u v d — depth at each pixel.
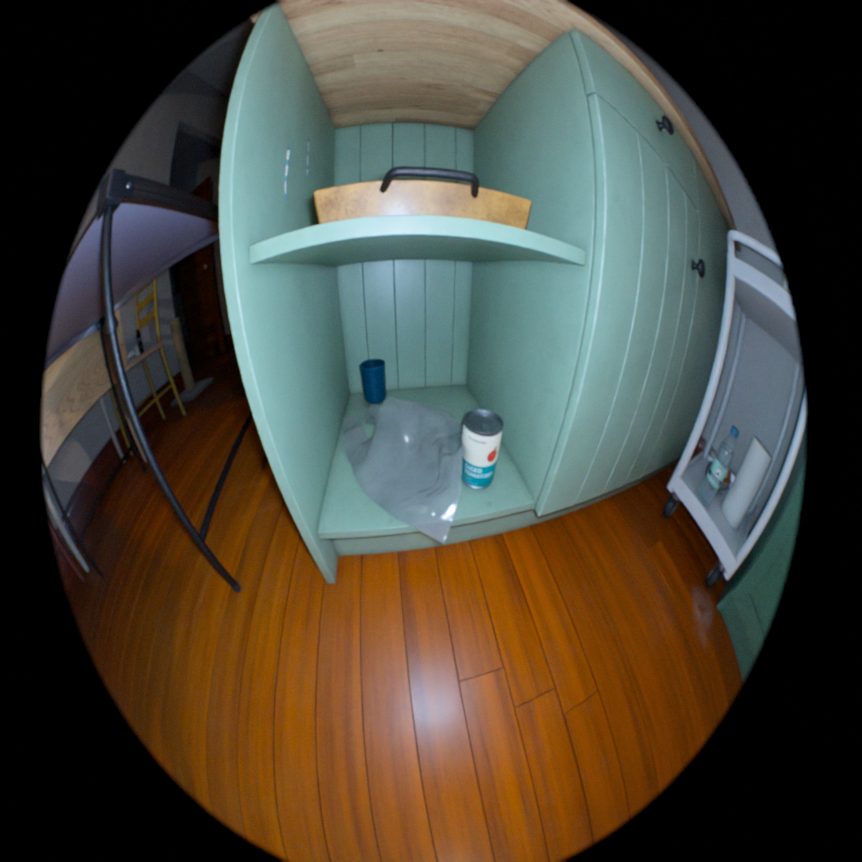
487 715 0.225
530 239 0.204
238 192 0.120
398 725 0.219
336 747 0.175
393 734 0.206
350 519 0.381
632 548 0.406
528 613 0.354
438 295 0.651
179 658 0.169
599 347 0.245
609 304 0.217
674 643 0.182
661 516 0.451
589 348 0.246
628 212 0.155
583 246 0.213
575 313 0.259
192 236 0.328
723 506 0.253
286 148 0.177
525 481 0.439
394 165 0.449
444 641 0.331
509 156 0.303
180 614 0.245
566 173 0.192
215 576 0.354
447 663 0.300
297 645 0.299
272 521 0.507
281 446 0.263
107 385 0.293
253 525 0.488
